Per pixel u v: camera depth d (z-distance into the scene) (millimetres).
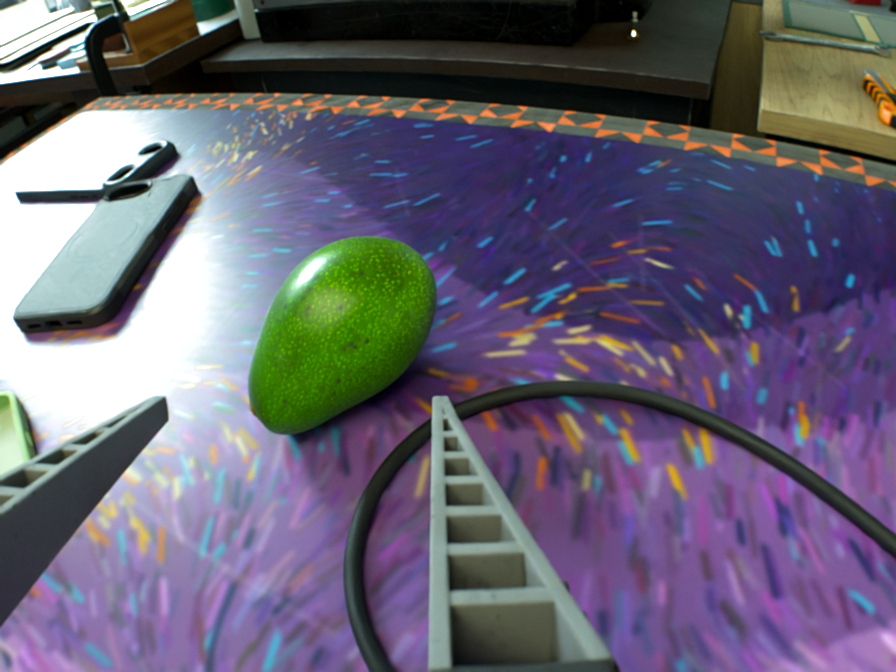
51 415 249
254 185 390
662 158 358
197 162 435
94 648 165
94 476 114
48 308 294
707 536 177
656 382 227
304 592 179
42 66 977
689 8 841
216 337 277
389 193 358
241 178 401
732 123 1209
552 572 75
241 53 889
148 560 190
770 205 310
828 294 252
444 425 138
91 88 896
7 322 311
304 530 196
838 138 563
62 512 100
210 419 238
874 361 219
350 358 202
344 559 181
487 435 218
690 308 256
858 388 211
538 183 348
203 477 216
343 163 397
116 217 362
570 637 64
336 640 166
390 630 168
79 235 352
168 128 507
